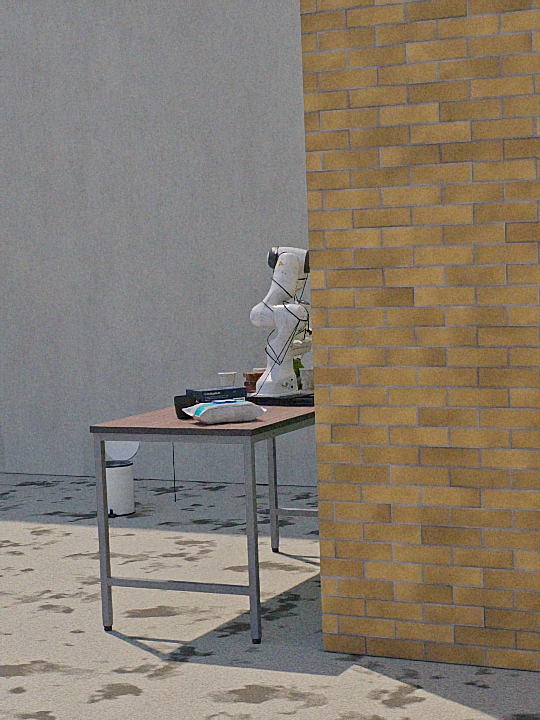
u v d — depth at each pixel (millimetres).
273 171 9333
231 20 9373
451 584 5357
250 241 9447
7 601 6612
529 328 5147
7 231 10279
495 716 4778
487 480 5262
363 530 5494
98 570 7186
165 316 9772
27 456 10366
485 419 5247
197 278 9641
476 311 5228
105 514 6004
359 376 5449
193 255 9640
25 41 10081
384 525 5455
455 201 5227
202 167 9555
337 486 5526
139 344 9880
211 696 5109
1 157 10250
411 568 5421
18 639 5955
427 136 5253
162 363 9813
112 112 9821
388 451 5423
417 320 5329
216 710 4953
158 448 9883
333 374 5495
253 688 5184
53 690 5245
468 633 5343
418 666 5373
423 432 5355
